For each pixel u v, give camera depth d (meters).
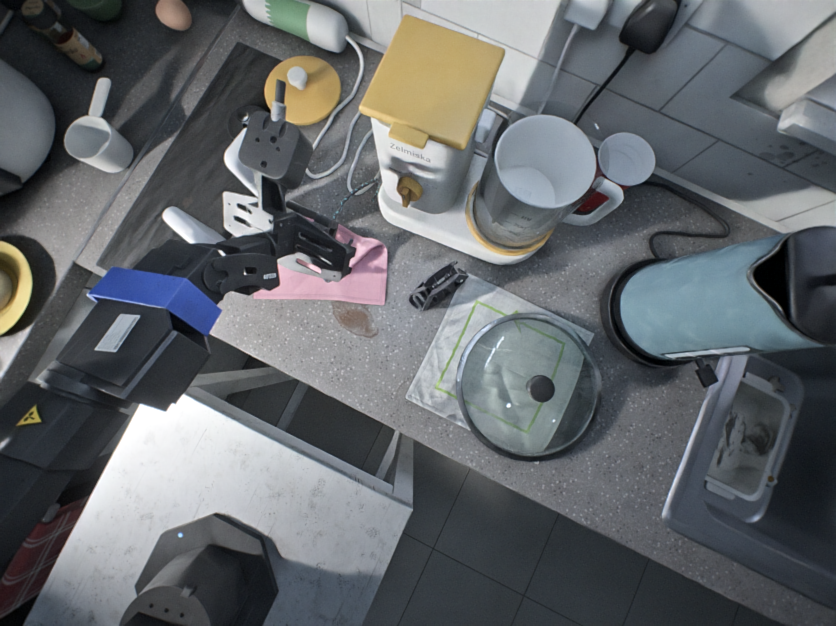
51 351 0.542
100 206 0.506
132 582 0.438
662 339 0.398
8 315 0.469
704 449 0.456
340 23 0.493
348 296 0.484
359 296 0.485
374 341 0.479
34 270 0.493
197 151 0.516
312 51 0.540
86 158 0.464
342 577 0.439
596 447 0.459
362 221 0.502
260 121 0.234
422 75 0.293
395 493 0.476
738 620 1.246
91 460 0.168
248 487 0.454
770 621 1.245
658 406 0.466
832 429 0.572
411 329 0.481
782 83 0.343
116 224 0.502
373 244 0.474
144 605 0.360
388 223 0.501
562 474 0.455
